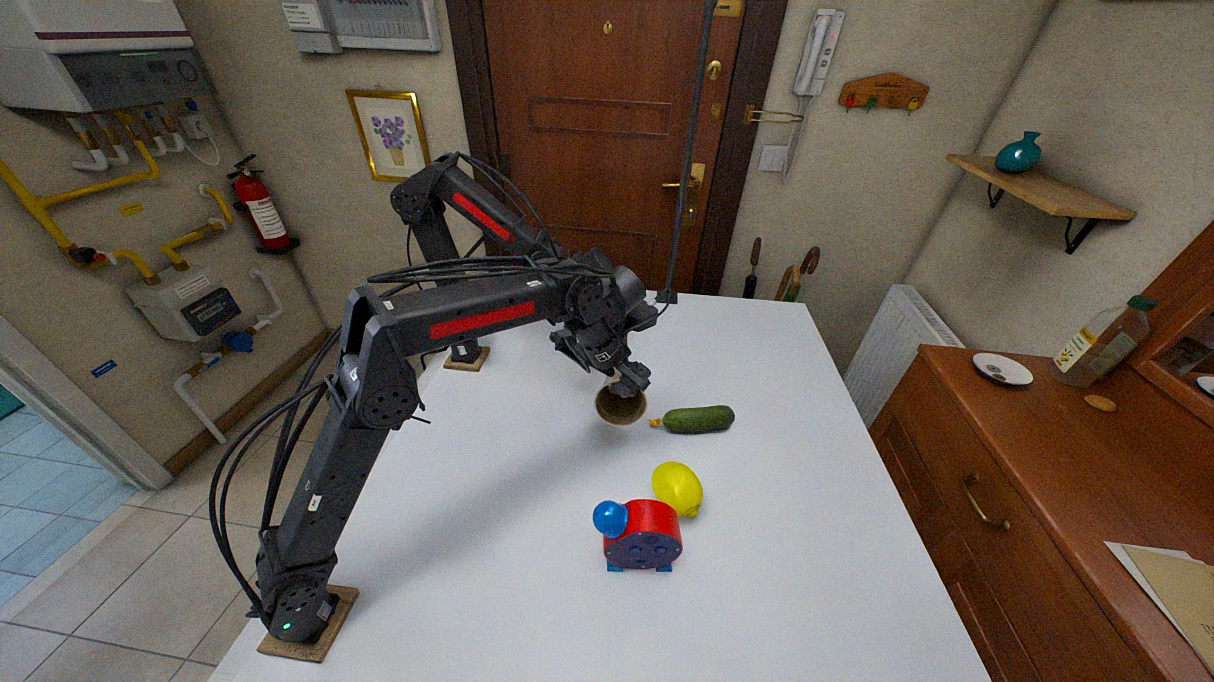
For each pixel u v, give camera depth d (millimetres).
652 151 1580
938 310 1506
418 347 415
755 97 1409
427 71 1537
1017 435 802
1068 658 622
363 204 1912
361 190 1871
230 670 512
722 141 1515
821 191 1578
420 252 2023
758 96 1406
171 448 1715
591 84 1477
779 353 1026
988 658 753
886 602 588
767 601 584
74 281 1373
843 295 1820
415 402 427
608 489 716
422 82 1562
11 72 1120
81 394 1414
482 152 1661
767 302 1213
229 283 1866
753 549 641
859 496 719
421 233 759
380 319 373
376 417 407
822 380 951
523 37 1424
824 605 582
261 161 1861
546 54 1443
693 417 794
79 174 1356
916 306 1550
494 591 585
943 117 1384
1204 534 654
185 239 1624
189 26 1571
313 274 2212
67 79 1121
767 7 1266
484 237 885
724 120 1496
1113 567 609
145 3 1235
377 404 400
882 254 1687
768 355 1018
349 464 434
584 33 1390
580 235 1835
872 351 1707
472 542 639
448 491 706
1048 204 955
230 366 1915
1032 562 691
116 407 1521
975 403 867
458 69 1496
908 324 1498
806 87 1346
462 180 710
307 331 2320
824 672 522
